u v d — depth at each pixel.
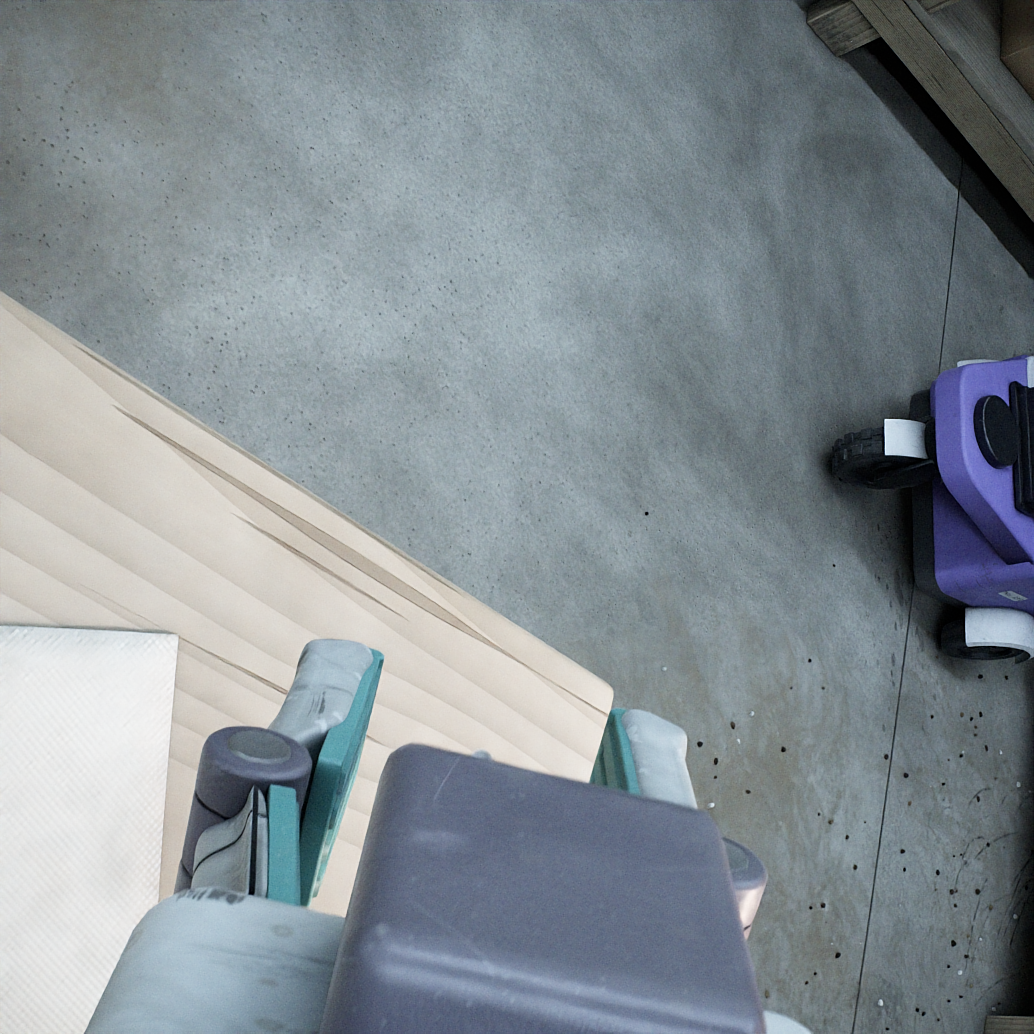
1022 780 2.387
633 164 1.943
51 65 1.347
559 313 1.784
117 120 1.388
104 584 0.341
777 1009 1.840
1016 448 1.997
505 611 1.631
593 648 1.720
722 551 1.926
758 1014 0.107
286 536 0.380
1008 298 2.670
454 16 1.749
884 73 2.492
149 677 0.343
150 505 0.353
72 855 0.321
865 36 2.328
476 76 1.757
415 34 1.696
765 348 2.081
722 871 0.126
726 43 2.158
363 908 0.107
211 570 0.362
